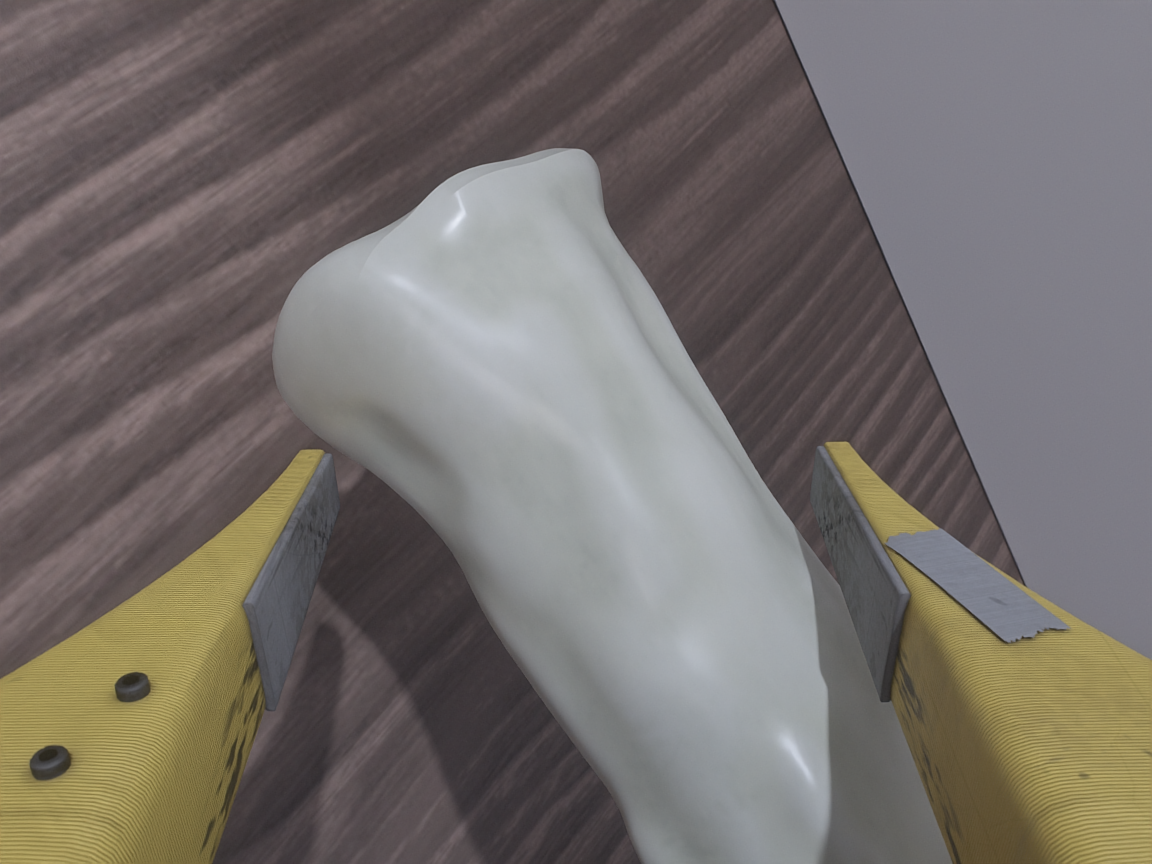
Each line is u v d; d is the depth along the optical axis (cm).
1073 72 22.7
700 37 24.8
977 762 8.6
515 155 21.5
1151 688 8.7
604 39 22.8
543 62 21.8
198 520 17.7
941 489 32.9
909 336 31.2
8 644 15.9
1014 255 27.1
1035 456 31.8
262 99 18.0
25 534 16.0
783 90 26.8
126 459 16.9
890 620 10.7
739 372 26.4
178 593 10.4
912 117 26.1
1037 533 34.3
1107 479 30.6
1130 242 24.7
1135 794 7.6
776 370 27.3
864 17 25.0
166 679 9.1
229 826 18.4
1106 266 25.5
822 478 13.5
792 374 27.7
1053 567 35.0
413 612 20.5
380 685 20.2
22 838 7.3
